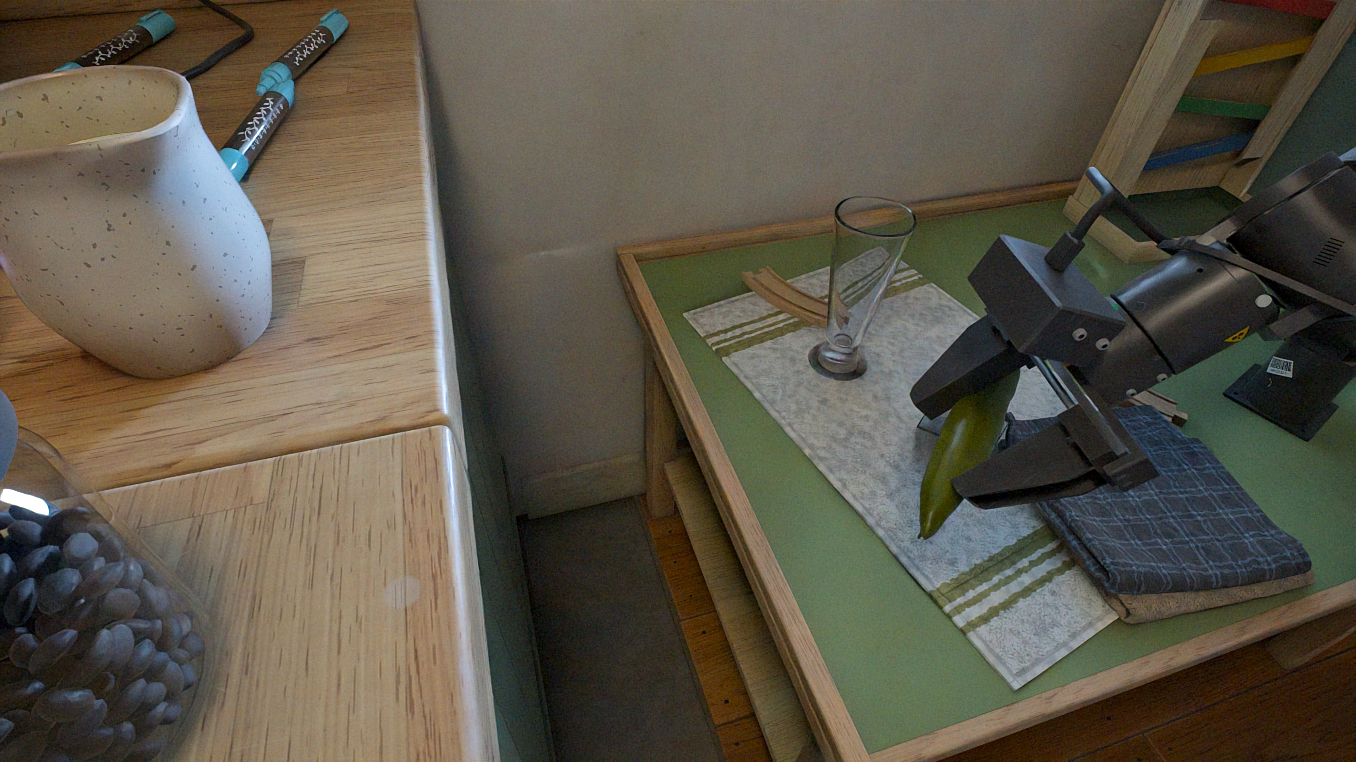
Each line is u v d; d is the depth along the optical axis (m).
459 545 0.204
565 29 0.729
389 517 0.209
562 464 1.225
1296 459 0.690
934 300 0.875
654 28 0.755
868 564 0.593
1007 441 0.659
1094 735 1.013
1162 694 1.059
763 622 0.963
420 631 0.182
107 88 0.237
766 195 0.955
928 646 0.539
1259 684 1.073
